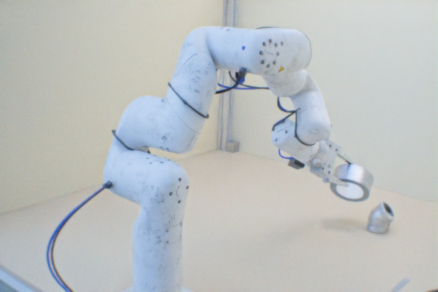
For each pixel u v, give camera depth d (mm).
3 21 1533
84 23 1748
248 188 1957
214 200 1843
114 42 1855
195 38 1169
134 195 1123
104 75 1853
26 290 1338
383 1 1869
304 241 1585
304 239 1597
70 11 1698
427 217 1767
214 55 1187
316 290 1334
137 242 1141
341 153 1610
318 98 1473
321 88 2075
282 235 1617
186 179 1123
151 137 1141
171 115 1118
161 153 2129
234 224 1676
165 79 2067
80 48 1757
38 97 1677
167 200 1098
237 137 2344
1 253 1422
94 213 1700
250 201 1848
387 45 1892
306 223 1701
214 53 1185
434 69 1808
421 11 1796
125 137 1173
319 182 2040
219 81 2296
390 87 1914
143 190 1101
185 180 1119
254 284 1354
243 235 1608
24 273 1336
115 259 1438
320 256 1501
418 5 1798
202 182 1992
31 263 1386
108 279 1341
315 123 1418
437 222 1731
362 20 1929
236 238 1588
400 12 1840
